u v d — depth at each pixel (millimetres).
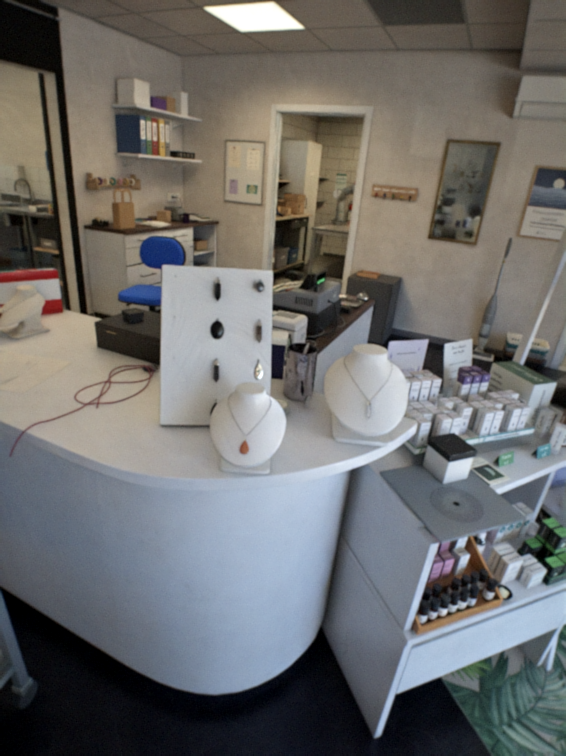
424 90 3688
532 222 3692
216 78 4396
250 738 1198
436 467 1085
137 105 3741
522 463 1191
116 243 3803
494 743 1220
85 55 3476
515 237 3797
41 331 1439
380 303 4085
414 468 1120
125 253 3803
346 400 950
